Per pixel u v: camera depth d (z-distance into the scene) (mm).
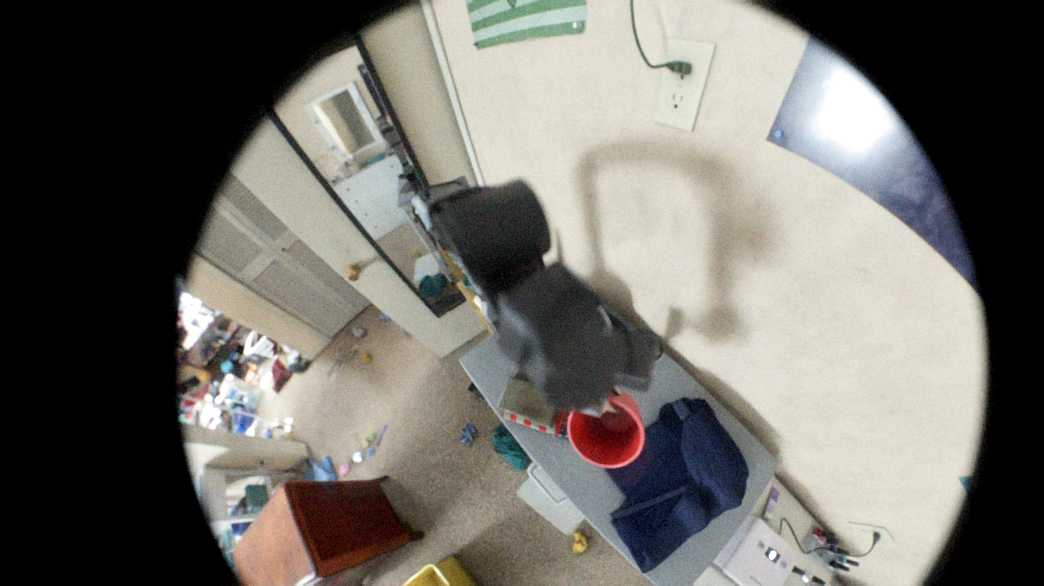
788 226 223
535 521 1131
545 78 279
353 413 1360
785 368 368
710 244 341
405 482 1186
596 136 330
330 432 1288
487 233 103
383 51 256
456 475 1223
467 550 1044
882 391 218
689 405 520
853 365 246
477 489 1195
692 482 467
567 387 120
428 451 1276
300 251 1031
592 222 528
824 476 409
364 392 1431
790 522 507
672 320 563
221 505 498
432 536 1062
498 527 1110
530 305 94
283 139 257
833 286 218
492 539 1079
